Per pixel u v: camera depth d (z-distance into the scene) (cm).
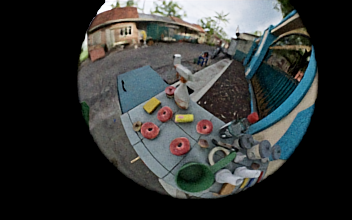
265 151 11.4
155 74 62.0
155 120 28.5
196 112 39.3
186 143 22.2
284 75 53.6
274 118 33.6
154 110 32.5
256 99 110.8
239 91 140.1
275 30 80.4
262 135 37.2
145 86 46.3
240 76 221.9
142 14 407.0
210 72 227.8
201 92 112.4
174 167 13.0
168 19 652.2
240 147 19.9
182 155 18.5
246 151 20.0
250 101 118.6
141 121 25.0
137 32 432.6
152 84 50.3
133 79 47.6
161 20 522.2
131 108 28.7
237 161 14.8
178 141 22.2
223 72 208.6
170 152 18.3
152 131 22.1
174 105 39.6
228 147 17.7
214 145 24.4
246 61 406.1
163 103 38.5
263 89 104.0
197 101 94.9
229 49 519.4
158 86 50.5
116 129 43.2
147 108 29.7
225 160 13.4
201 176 10.6
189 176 10.2
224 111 88.7
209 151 21.4
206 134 29.0
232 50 507.7
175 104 40.4
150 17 441.3
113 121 48.5
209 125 31.4
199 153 20.4
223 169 12.5
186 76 25.6
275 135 22.9
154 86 49.2
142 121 25.3
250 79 206.6
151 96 41.1
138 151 13.0
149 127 23.3
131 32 385.7
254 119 15.5
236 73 235.6
